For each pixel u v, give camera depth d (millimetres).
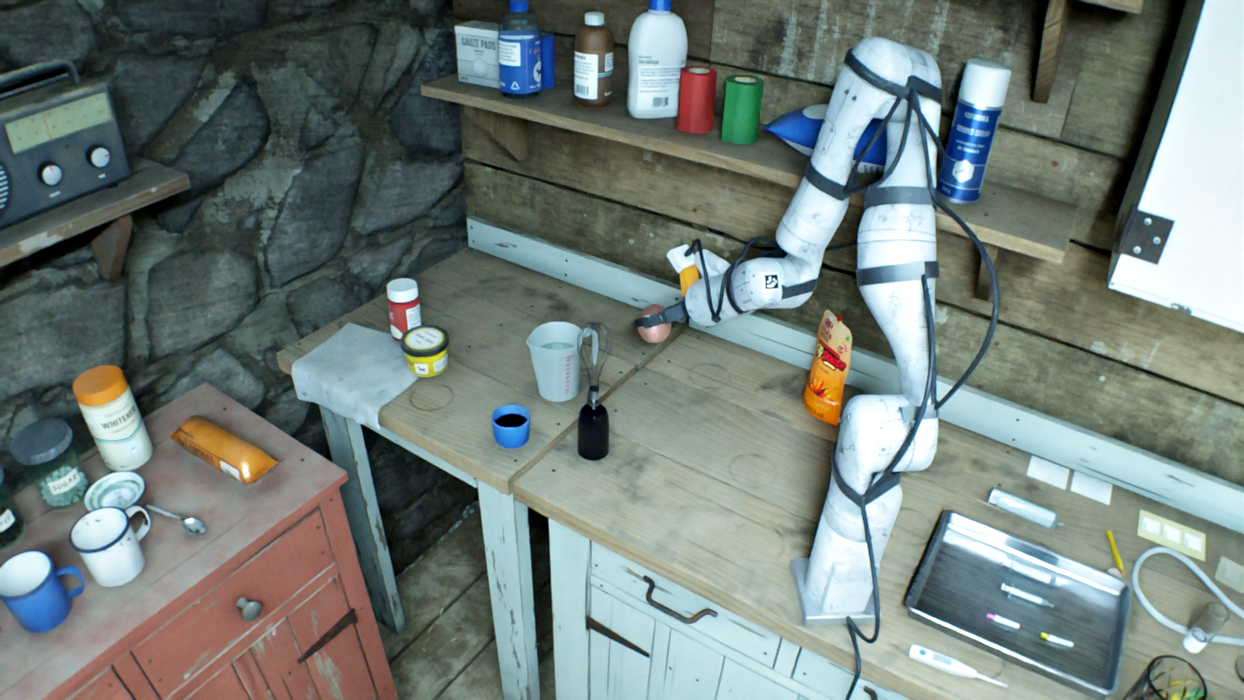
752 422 1406
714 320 1175
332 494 1243
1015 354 1314
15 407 1140
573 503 1226
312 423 1742
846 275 1434
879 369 1452
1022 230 1043
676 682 1369
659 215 1729
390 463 2011
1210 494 1183
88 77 987
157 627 1009
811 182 965
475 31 1458
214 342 1455
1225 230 801
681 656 1320
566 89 1504
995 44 1101
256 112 1355
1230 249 806
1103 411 1265
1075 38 1033
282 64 1374
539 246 1799
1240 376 1101
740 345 1611
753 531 1187
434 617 2082
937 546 1157
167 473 1206
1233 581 1087
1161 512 1223
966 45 1125
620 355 1567
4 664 883
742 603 1083
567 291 1769
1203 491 1189
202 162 1291
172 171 1078
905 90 843
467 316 1669
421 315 1667
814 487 1270
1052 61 974
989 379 1363
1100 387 1250
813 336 1502
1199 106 762
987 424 1375
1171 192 820
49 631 936
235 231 1410
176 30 1164
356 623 1407
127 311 1268
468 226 1902
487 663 1969
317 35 1399
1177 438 1206
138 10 1096
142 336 1312
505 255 1877
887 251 871
